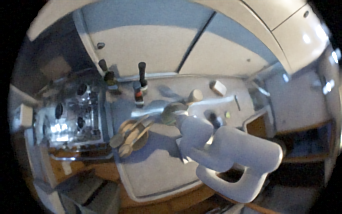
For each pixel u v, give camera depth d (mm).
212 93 782
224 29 316
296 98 690
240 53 512
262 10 69
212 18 262
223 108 784
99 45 259
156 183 500
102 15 154
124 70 512
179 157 585
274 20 78
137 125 543
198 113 697
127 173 466
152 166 524
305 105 529
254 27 126
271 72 918
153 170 519
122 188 1065
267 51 483
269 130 1033
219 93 771
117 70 487
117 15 184
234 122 792
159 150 561
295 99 711
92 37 215
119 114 538
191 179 568
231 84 899
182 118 359
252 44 406
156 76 643
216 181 245
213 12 242
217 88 786
